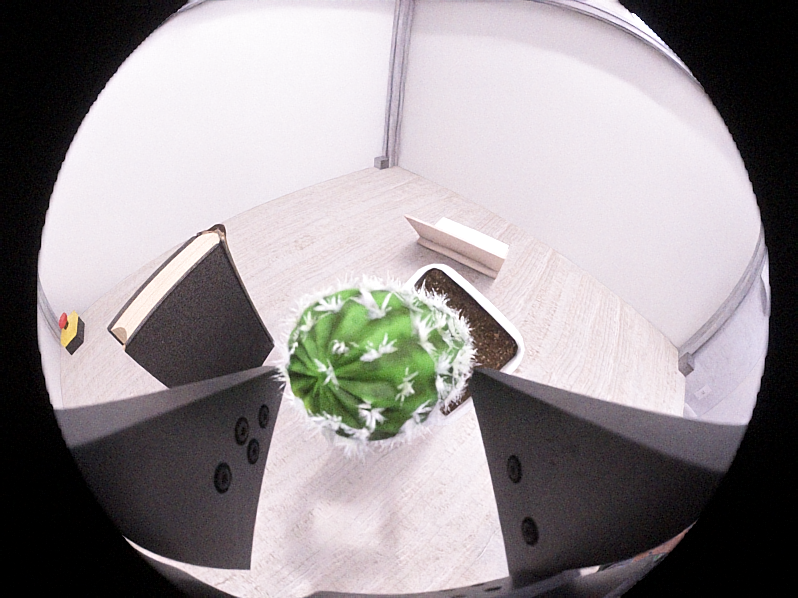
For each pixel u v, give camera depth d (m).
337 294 0.078
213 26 0.221
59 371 0.191
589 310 0.475
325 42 0.427
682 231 0.331
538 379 0.364
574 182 0.481
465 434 0.305
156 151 0.330
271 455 0.260
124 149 0.261
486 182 0.654
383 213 0.624
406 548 0.207
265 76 0.403
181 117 0.329
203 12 0.164
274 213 0.596
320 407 0.076
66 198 0.164
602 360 0.393
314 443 0.280
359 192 0.691
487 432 0.078
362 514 0.231
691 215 0.298
